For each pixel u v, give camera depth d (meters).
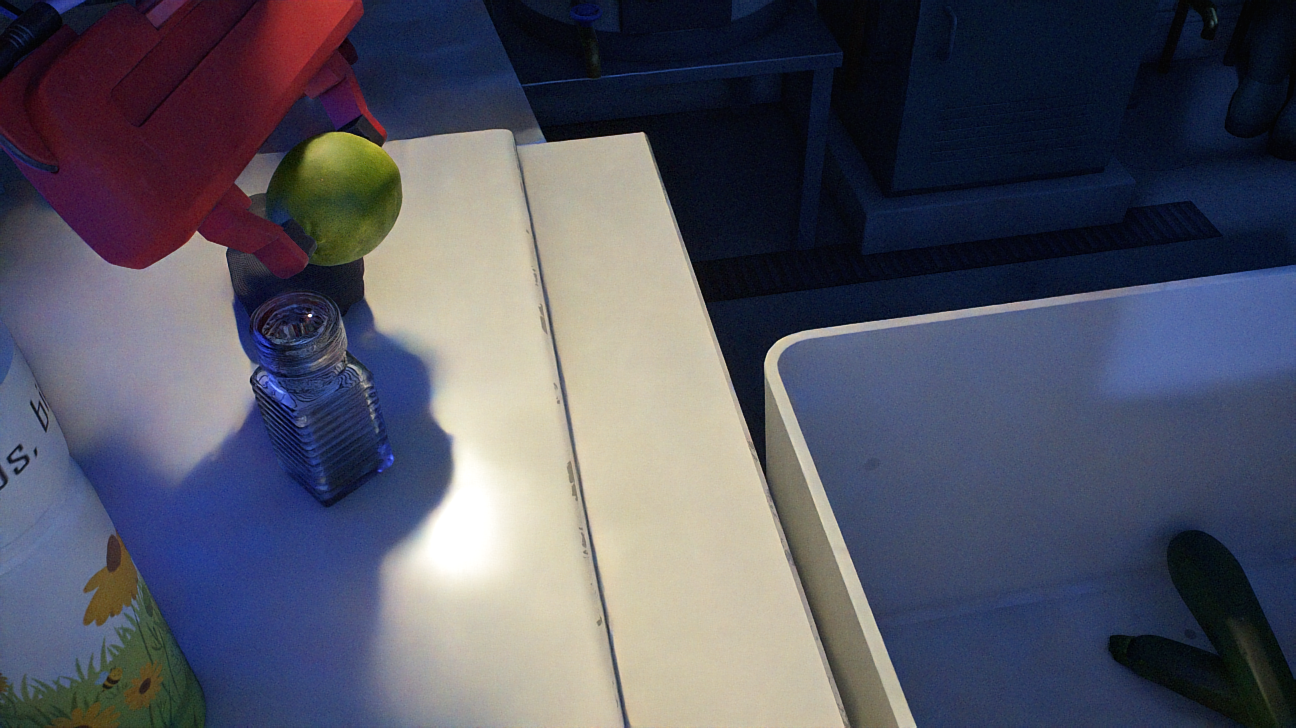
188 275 0.638
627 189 0.738
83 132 0.401
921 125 2.024
